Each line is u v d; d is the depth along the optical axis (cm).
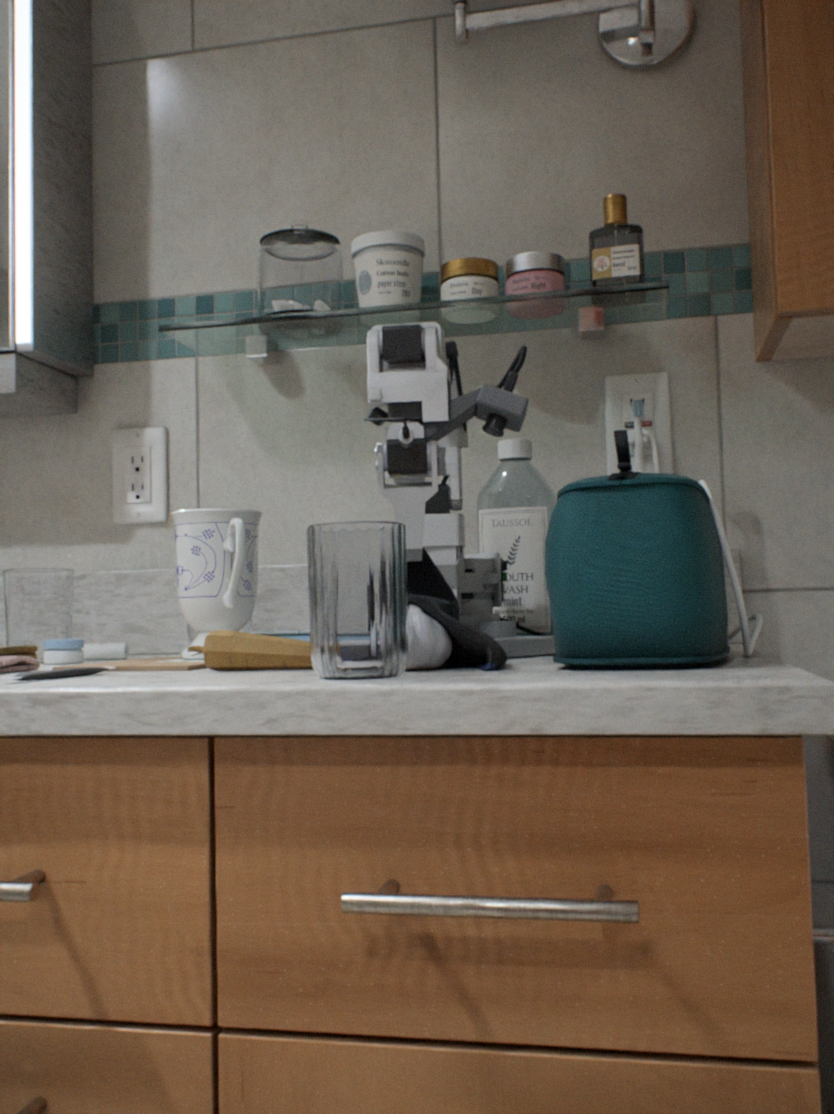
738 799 60.7
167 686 66.0
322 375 123.4
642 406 105.6
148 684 68.4
